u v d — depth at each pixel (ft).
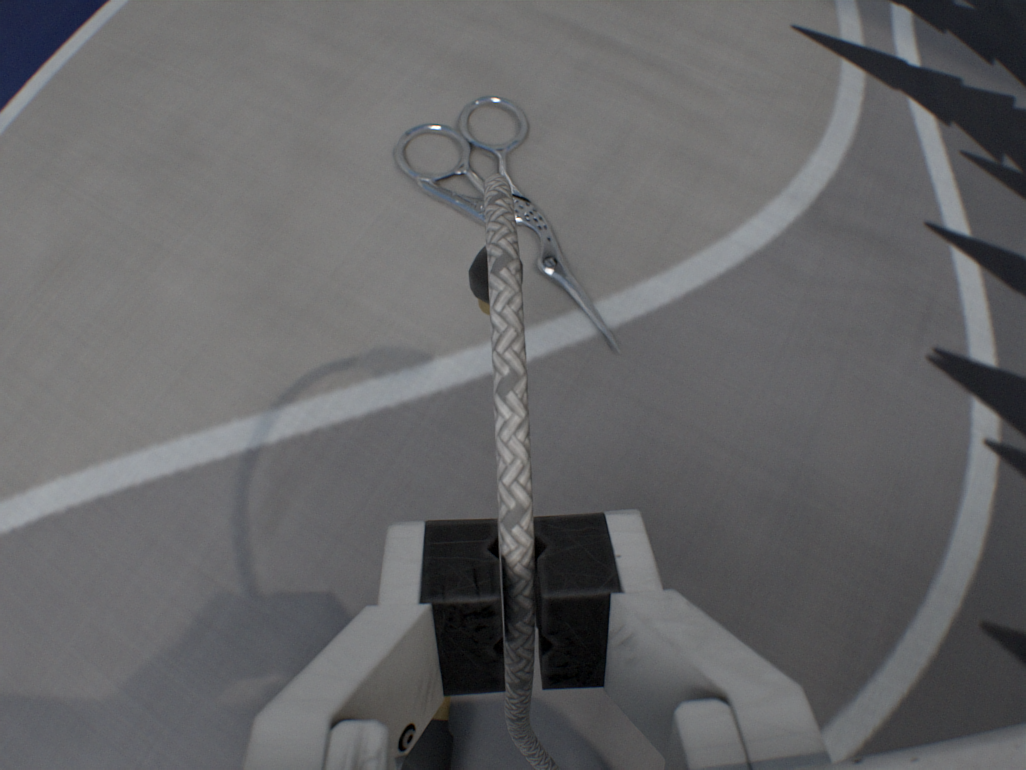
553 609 0.291
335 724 0.237
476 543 0.314
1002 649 0.629
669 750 0.240
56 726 0.595
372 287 0.793
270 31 0.975
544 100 0.913
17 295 0.790
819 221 0.838
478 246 0.816
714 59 0.953
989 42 1.002
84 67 0.955
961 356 0.764
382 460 0.711
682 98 0.919
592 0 1.002
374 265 0.805
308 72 0.937
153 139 0.889
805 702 0.232
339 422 0.727
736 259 0.813
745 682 0.241
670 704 0.271
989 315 0.787
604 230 0.827
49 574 0.656
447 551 0.310
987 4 1.046
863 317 0.783
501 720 0.611
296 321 0.775
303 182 0.855
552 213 0.836
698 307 0.785
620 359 0.758
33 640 0.628
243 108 0.910
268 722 0.231
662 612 0.275
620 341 0.767
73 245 0.819
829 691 0.619
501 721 0.611
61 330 0.770
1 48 0.986
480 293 0.596
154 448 0.713
